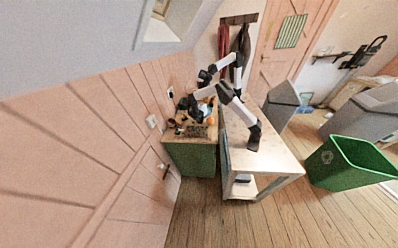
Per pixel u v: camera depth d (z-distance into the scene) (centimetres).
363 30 142.8
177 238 86.5
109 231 39.3
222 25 147.8
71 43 23.5
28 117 22.5
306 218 89.7
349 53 154.1
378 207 91.5
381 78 148.1
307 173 118.3
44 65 21.9
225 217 94.4
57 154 26.8
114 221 41.2
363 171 75.0
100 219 36.0
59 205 27.3
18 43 17.2
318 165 105.3
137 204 53.4
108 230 38.9
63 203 28.2
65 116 28.1
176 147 82.1
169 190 91.3
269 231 85.5
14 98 20.9
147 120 59.1
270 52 171.3
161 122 78.2
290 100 123.6
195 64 196.5
